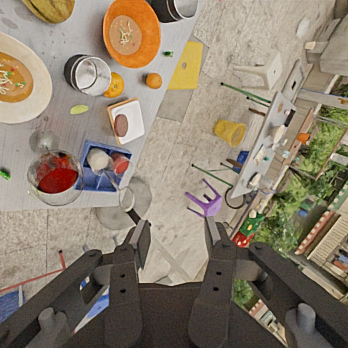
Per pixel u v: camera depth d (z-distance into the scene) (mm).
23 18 316
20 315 66
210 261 84
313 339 56
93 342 55
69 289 79
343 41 2035
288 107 1429
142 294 74
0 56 309
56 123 444
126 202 1345
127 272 81
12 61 321
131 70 502
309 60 2460
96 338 56
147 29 436
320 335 57
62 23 352
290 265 80
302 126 2262
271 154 1690
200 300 61
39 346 61
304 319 58
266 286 91
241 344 51
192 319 53
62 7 289
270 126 1352
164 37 510
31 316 65
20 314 66
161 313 64
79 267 92
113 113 484
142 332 52
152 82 518
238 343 52
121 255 101
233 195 1520
